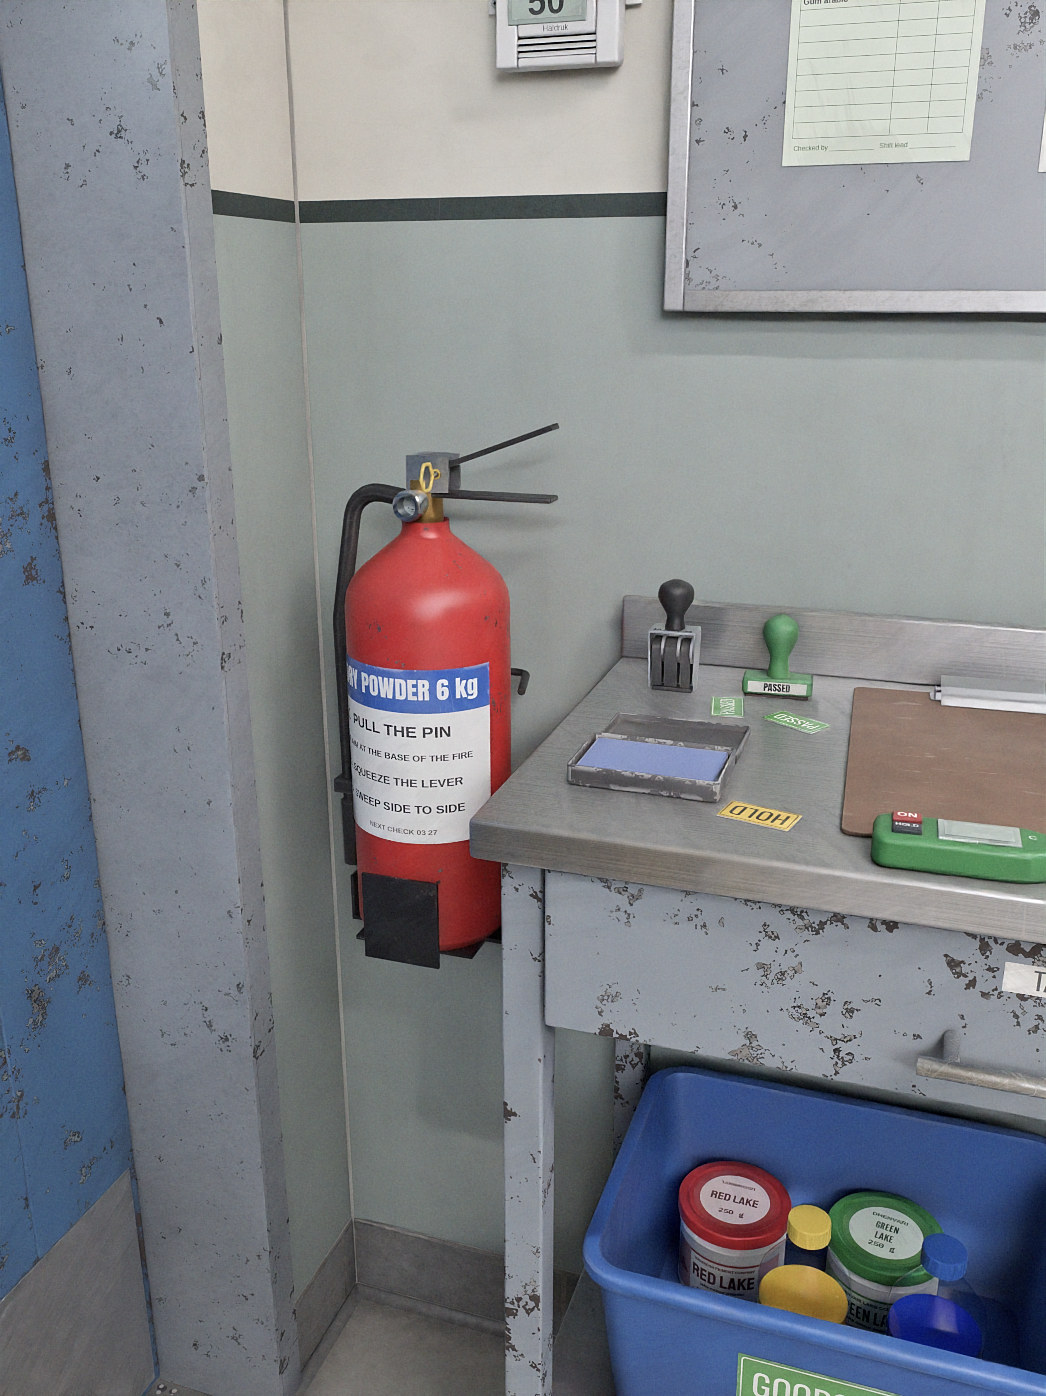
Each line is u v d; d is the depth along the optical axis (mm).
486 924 1193
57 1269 1240
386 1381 1455
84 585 1147
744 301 1051
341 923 1424
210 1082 1286
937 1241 959
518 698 1264
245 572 1163
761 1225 1127
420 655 1085
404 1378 1459
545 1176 926
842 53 976
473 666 1102
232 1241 1347
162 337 1044
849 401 1073
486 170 1115
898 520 1090
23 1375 1206
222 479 1097
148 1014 1286
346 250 1180
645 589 1185
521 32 1042
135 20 968
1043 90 941
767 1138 1209
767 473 1115
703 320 1093
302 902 1341
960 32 946
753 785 872
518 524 1207
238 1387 1417
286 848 1294
